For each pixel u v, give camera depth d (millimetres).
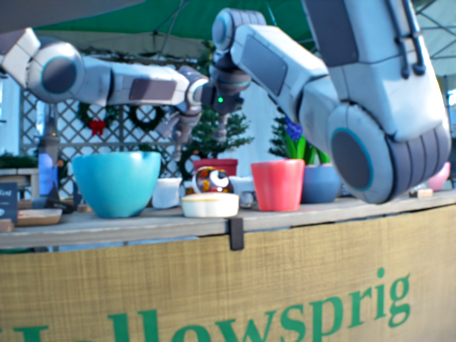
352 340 689
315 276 661
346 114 297
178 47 3620
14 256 477
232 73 549
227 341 590
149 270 551
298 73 395
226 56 539
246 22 508
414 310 767
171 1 3180
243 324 602
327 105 343
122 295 531
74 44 3214
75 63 527
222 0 3301
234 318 596
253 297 613
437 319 806
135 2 292
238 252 608
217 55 548
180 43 3630
